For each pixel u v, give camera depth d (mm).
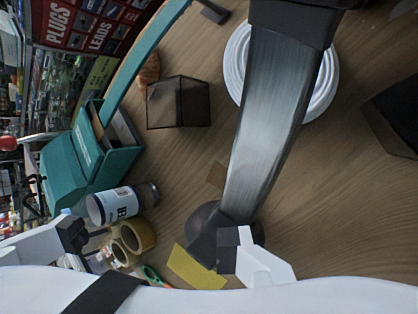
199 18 356
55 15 1068
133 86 481
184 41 382
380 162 207
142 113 467
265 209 319
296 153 285
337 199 247
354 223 230
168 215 447
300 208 284
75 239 88
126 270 1902
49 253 78
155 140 448
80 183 414
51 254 79
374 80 203
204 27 352
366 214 220
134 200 391
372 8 200
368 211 218
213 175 371
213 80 354
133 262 517
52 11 1046
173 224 442
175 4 272
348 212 236
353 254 231
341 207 243
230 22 320
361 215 224
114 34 1498
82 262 1249
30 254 72
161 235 470
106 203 342
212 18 332
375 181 212
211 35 346
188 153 399
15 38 1124
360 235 225
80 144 433
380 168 208
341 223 242
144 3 1383
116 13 1318
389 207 205
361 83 212
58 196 385
